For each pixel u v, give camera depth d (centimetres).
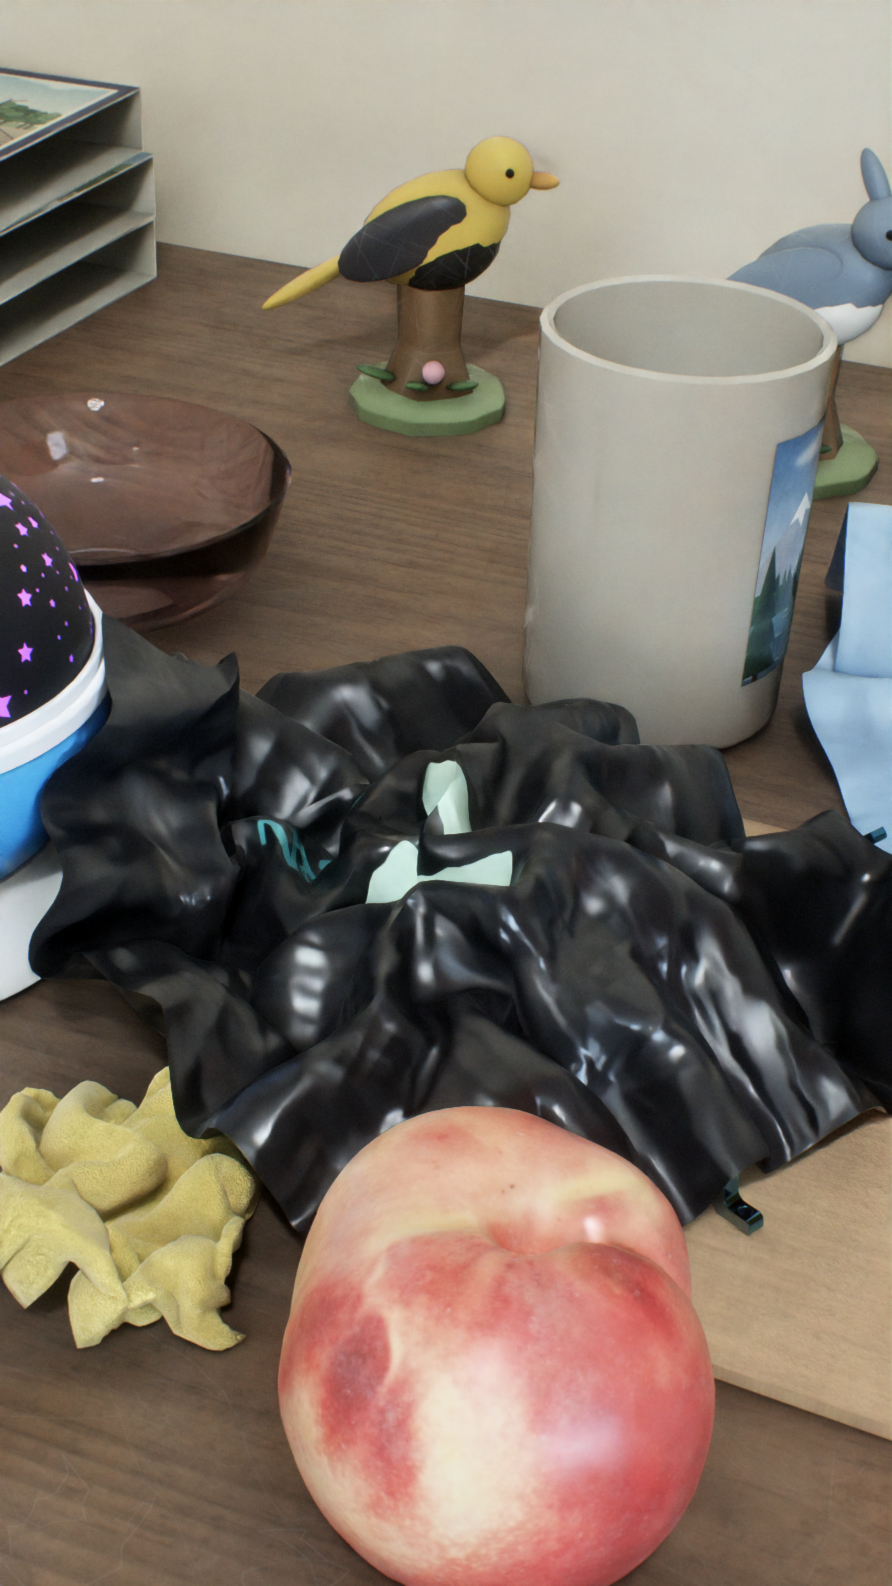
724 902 51.8
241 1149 45.3
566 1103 45.7
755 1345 45.5
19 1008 54.9
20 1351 45.2
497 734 56.6
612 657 64.4
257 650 71.4
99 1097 50.1
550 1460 35.8
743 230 97.4
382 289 102.0
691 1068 48.2
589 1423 35.9
